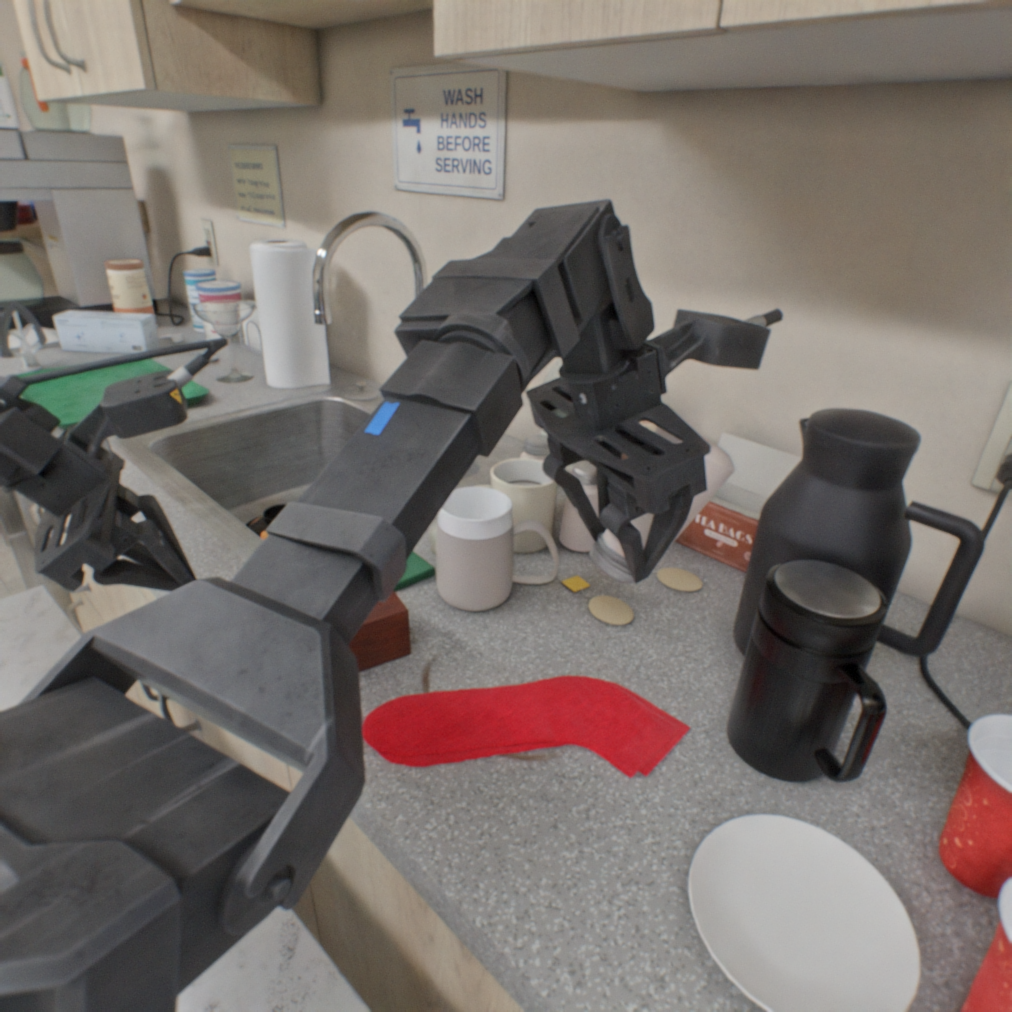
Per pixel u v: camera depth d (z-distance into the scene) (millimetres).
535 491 773
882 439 524
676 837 477
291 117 1328
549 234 310
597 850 466
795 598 469
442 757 532
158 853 146
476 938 424
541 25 513
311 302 1287
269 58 1150
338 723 178
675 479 339
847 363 736
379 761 528
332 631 197
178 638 197
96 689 200
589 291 317
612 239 319
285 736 172
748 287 787
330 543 210
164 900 132
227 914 152
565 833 477
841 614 454
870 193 668
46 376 420
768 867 452
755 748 524
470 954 544
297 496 1290
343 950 840
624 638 679
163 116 1728
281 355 1314
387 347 1341
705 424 887
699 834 480
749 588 634
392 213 1201
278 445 1260
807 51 486
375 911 690
